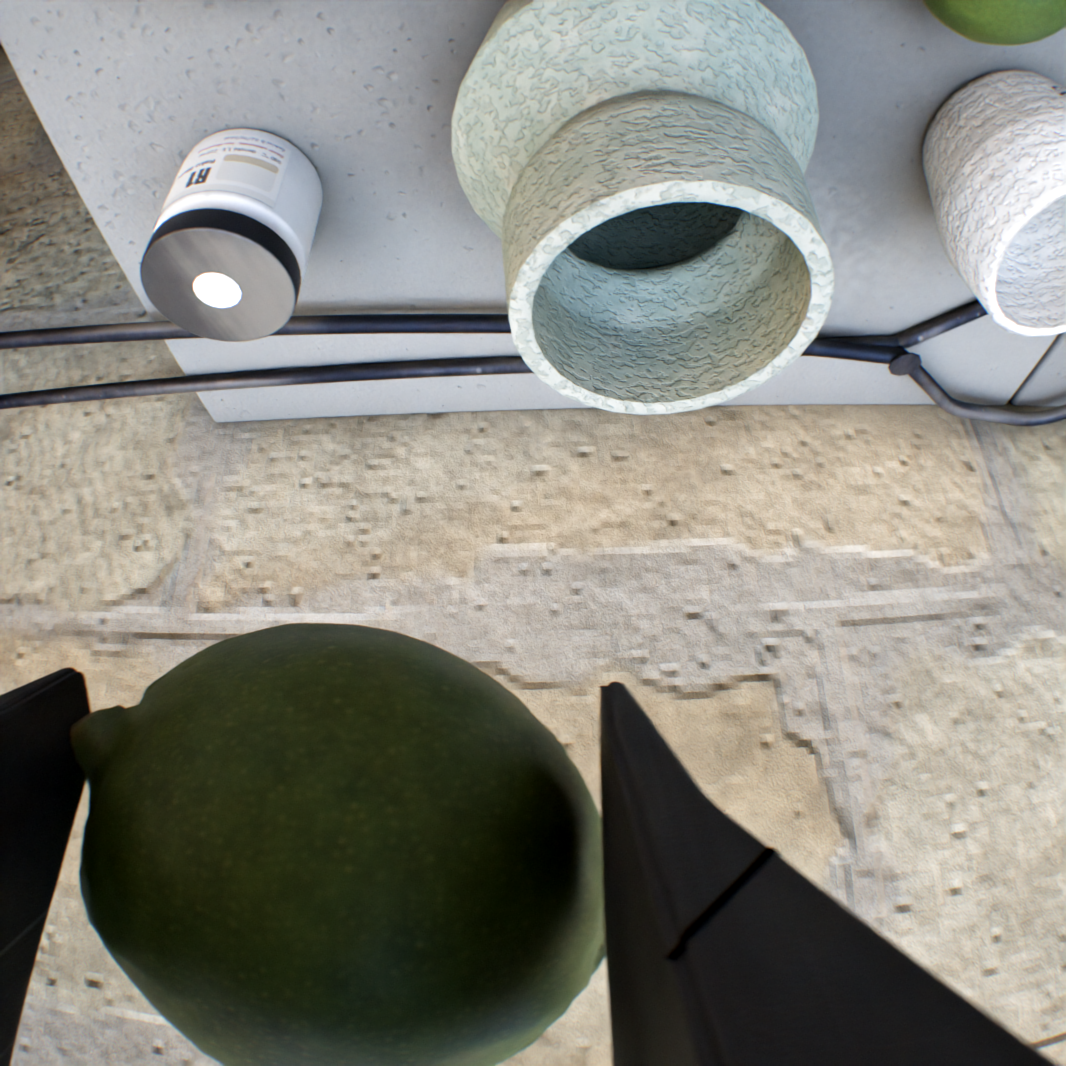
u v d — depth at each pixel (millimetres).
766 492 472
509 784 75
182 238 278
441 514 476
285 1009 59
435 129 318
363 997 60
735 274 266
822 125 310
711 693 409
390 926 62
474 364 455
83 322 589
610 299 282
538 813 76
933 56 272
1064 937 322
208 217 277
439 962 63
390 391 489
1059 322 292
